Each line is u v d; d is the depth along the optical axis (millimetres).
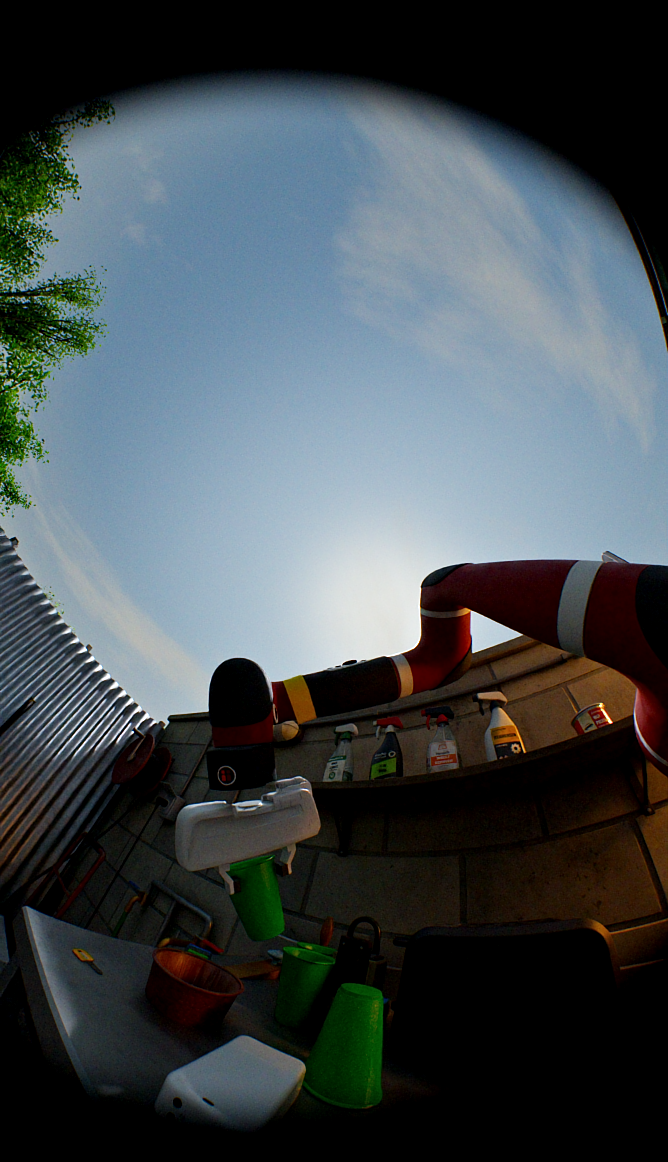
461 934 139
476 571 312
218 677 342
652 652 83
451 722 673
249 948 354
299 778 331
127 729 1396
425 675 423
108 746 1242
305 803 301
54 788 899
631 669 103
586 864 170
